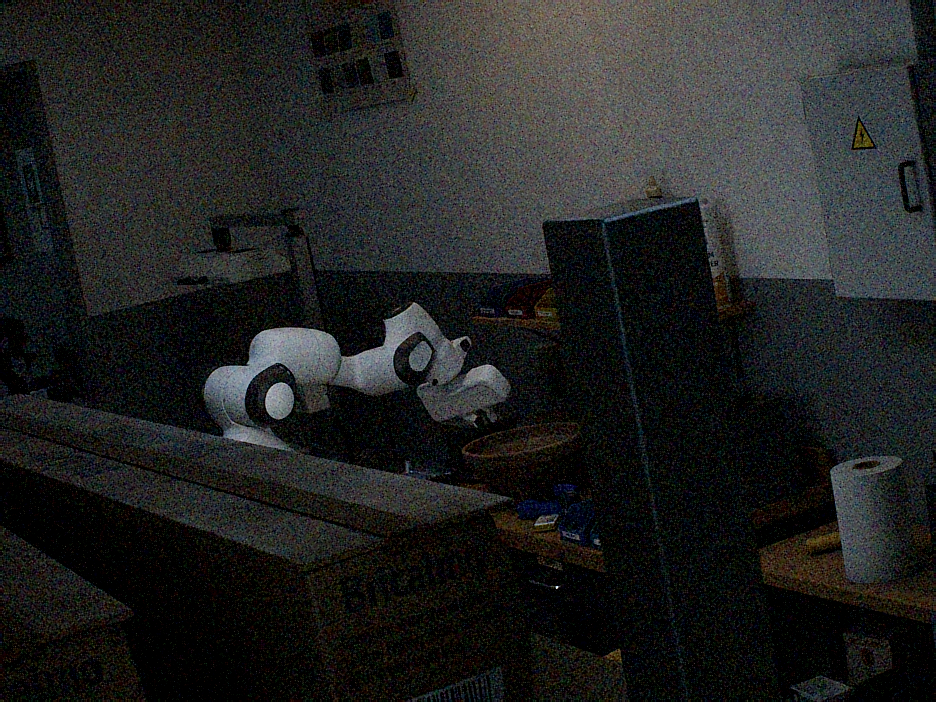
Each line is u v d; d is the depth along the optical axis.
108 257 5.925
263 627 0.606
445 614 0.587
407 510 0.607
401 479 0.655
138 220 5.966
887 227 3.354
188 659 0.683
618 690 0.622
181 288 6.044
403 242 5.370
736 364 4.073
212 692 0.669
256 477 0.706
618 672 0.640
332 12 5.409
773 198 3.824
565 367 4.734
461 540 0.591
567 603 3.897
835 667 3.904
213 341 6.102
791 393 3.929
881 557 3.313
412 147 5.180
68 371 8.786
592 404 0.565
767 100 3.762
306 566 0.564
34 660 0.537
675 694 0.562
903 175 3.237
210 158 6.070
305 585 0.566
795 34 3.633
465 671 0.591
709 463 0.557
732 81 3.848
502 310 4.457
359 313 5.753
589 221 0.543
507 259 4.862
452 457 4.635
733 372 4.097
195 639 0.669
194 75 6.031
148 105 5.964
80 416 0.947
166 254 6.015
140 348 5.988
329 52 5.481
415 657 0.582
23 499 0.840
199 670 0.675
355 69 5.351
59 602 0.571
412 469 4.665
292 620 0.582
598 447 0.568
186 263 5.726
